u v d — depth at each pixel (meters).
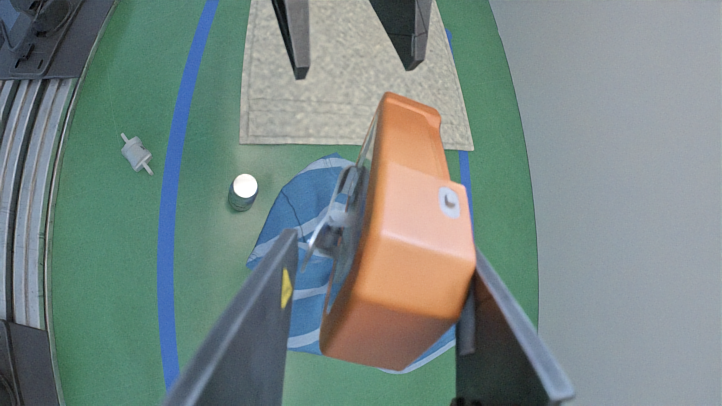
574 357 0.453
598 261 0.449
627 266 0.393
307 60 0.128
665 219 0.336
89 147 0.311
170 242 0.340
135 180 0.334
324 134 0.445
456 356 0.090
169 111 0.367
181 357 0.314
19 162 0.234
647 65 0.354
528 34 0.608
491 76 0.632
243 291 0.066
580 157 0.501
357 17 0.516
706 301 0.247
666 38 0.309
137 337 0.296
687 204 0.300
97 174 0.312
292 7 0.115
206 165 0.377
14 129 0.231
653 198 0.359
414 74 0.536
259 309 0.067
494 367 0.061
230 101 0.404
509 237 0.554
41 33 0.242
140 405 0.272
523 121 0.636
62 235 0.276
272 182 0.408
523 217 0.581
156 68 0.367
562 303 0.507
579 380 0.428
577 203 0.504
